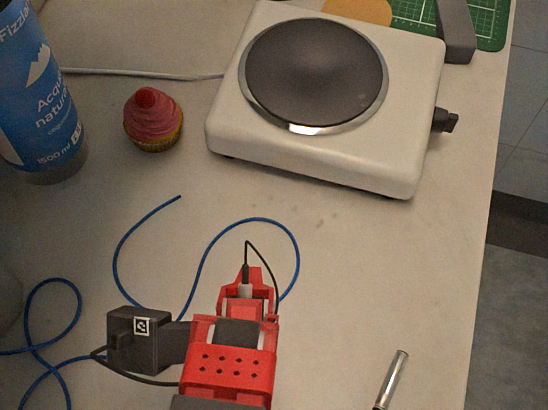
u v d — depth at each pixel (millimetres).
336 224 648
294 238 634
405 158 616
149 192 659
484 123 717
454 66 756
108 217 643
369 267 627
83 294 603
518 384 1473
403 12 791
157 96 640
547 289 1590
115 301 601
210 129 630
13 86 519
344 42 673
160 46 755
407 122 637
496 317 1550
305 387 568
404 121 638
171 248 629
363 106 633
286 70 652
